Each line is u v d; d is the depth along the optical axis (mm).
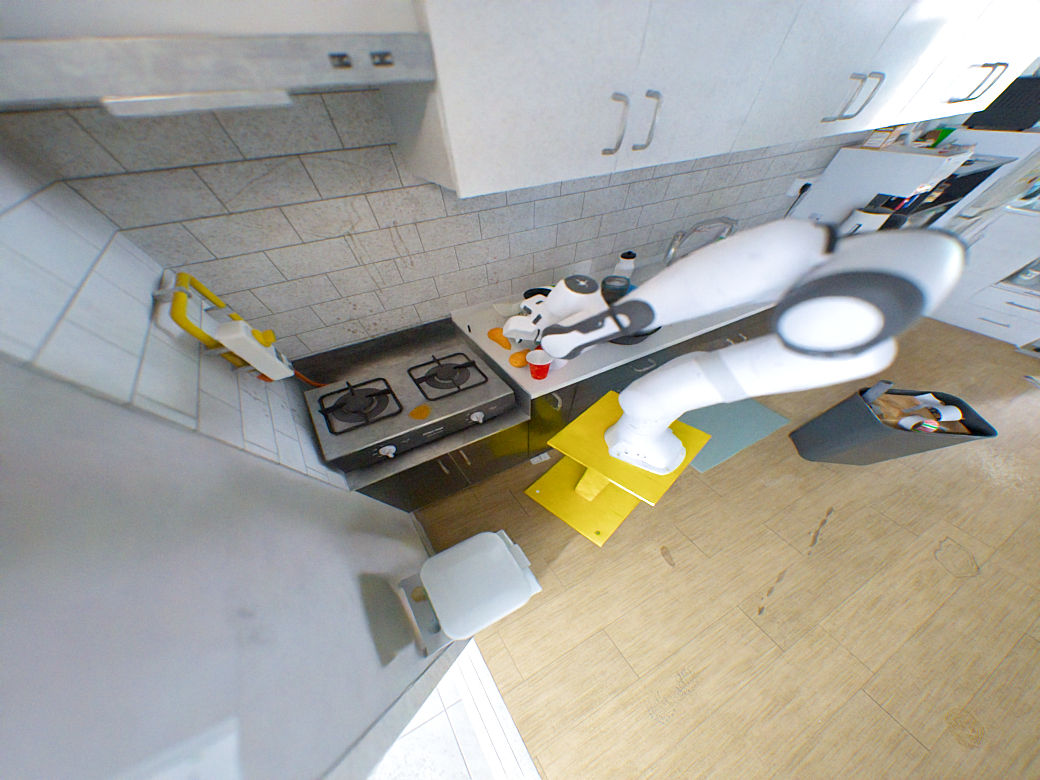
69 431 328
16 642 215
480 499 1523
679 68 591
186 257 711
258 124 597
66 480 299
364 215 801
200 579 358
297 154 655
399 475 1014
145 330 521
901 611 1157
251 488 536
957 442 1212
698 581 1248
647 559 1311
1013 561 1256
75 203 560
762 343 422
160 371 494
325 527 679
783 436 1712
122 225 626
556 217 1061
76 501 296
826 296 273
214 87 375
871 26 698
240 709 314
